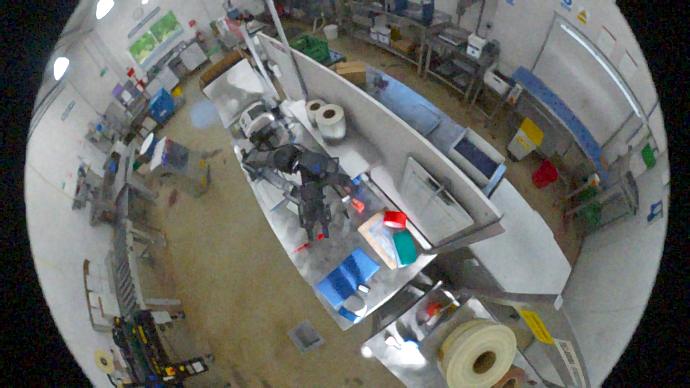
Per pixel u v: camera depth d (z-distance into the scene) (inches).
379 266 35.10
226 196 86.35
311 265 36.88
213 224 81.13
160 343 35.82
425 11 68.84
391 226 37.76
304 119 31.38
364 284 32.51
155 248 79.96
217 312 63.40
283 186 34.49
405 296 52.51
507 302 11.83
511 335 12.20
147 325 36.18
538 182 63.61
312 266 36.77
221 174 92.45
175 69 156.72
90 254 48.67
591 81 27.98
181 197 91.29
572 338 4.25
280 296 65.10
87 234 52.43
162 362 28.79
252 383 48.40
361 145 27.73
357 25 141.25
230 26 45.63
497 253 32.28
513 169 71.95
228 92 46.61
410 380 24.30
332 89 25.86
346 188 42.31
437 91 96.00
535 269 28.41
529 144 60.94
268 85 52.44
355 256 36.49
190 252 76.52
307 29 152.78
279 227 40.95
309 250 38.17
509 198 36.34
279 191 44.31
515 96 54.00
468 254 35.96
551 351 6.85
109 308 36.99
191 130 115.37
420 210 24.86
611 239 25.52
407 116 43.92
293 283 66.80
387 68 108.59
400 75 104.45
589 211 41.71
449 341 15.53
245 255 73.27
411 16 75.74
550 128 65.08
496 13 52.06
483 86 91.72
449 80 87.37
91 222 61.09
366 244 37.27
